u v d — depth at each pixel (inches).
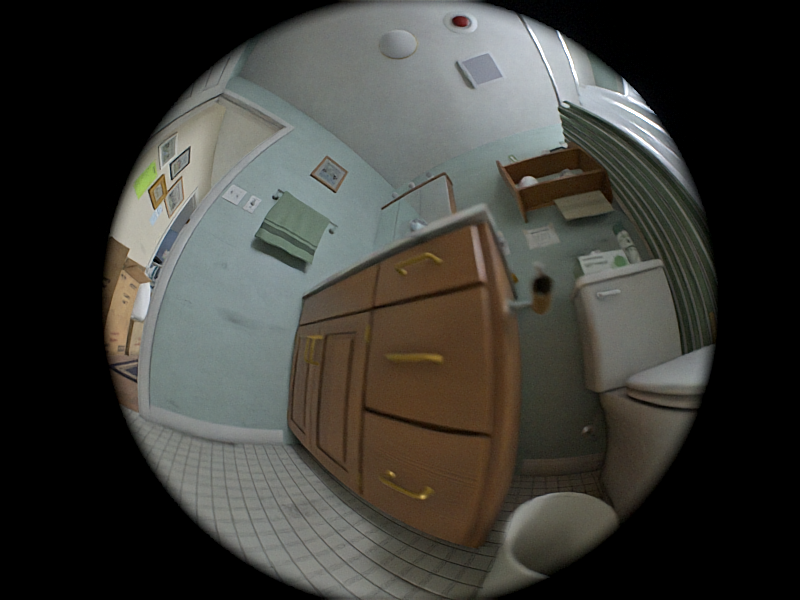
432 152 55.23
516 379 14.80
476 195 42.79
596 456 10.20
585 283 15.65
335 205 45.41
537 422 19.69
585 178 19.24
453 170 53.16
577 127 15.34
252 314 25.27
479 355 10.18
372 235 56.71
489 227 14.68
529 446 18.63
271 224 26.90
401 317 15.16
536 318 25.81
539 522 3.44
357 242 50.78
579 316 18.32
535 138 34.43
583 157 19.68
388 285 17.63
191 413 10.41
